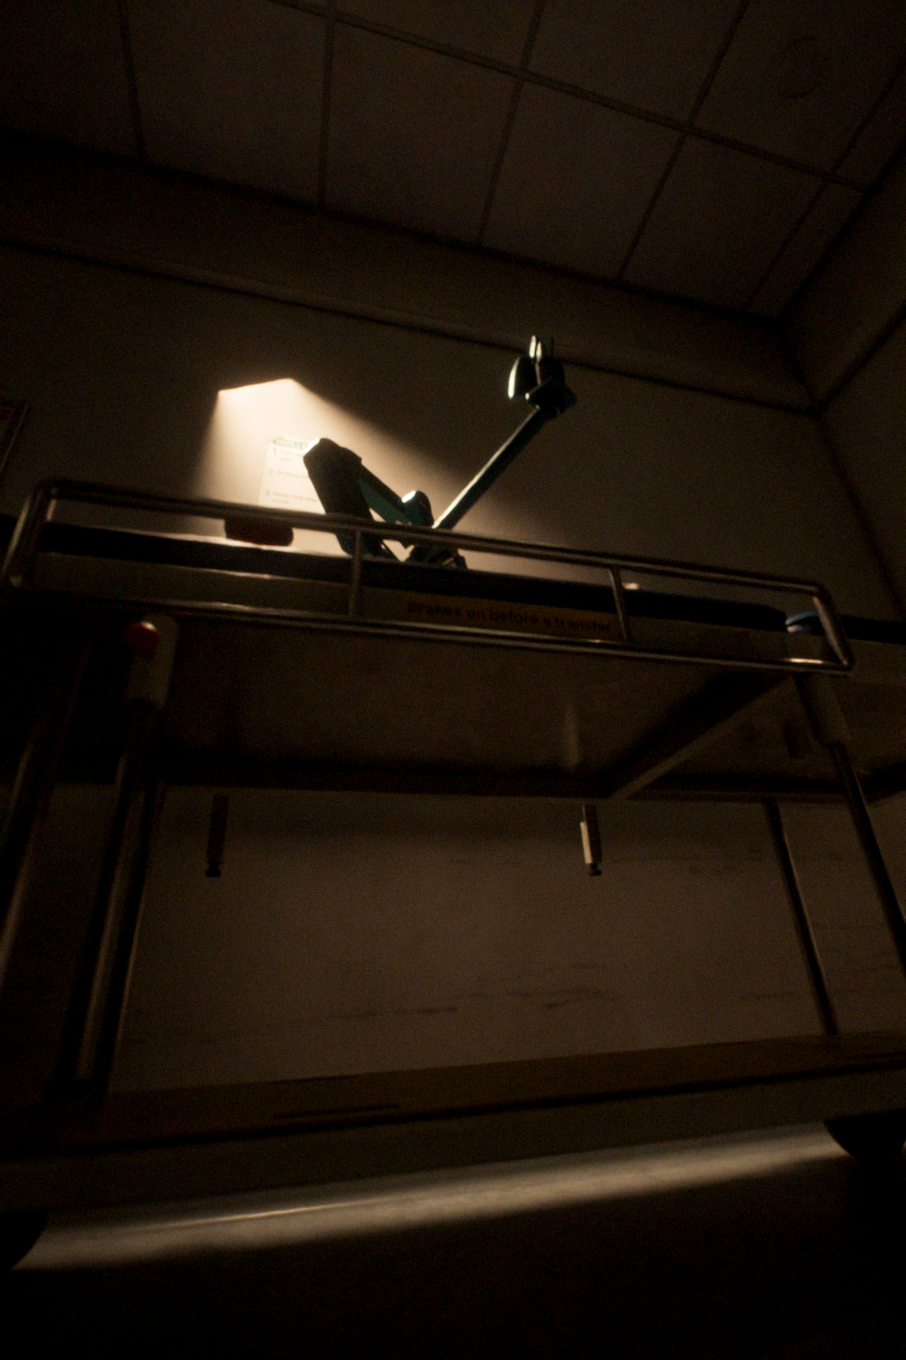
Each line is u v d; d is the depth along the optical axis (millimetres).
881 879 656
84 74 1935
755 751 1225
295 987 1154
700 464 2202
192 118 2056
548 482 1958
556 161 2219
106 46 1879
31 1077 999
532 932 1311
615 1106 565
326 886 1250
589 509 1949
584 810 1339
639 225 2419
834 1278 661
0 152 2021
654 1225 861
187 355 1816
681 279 2611
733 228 2445
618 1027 1267
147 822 1030
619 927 1363
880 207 2315
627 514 1983
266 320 1971
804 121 2149
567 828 1440
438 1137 516
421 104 2058
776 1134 1246
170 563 680
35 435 1559
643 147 2195
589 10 1876
